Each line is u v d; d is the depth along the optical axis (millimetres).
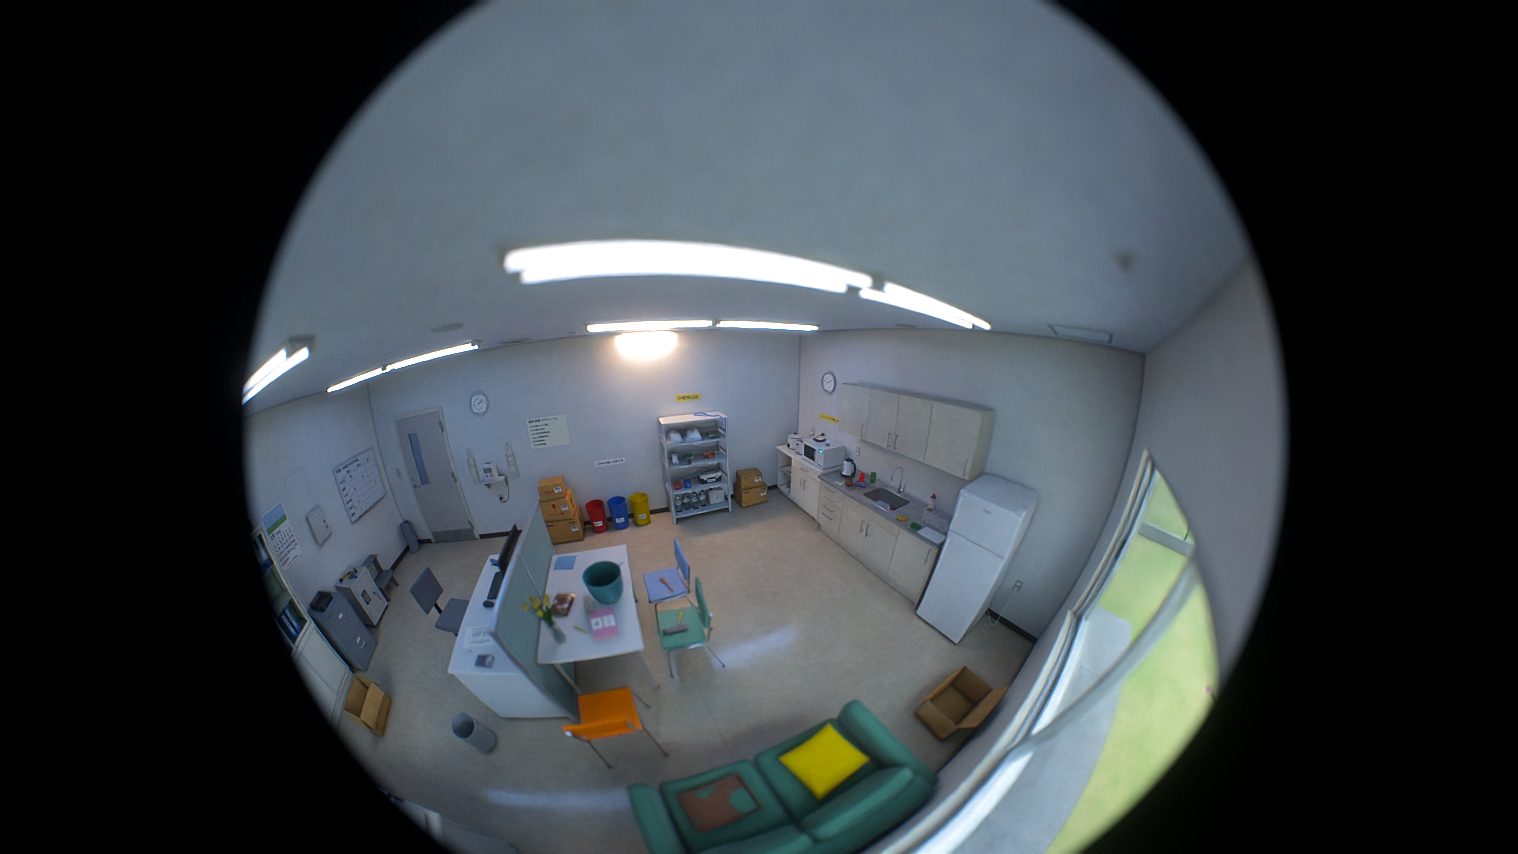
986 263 637
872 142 265
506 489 3061
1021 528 1593
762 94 187
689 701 1568
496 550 2794
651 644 2059
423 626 1200
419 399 2098
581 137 206
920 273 898
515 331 1822
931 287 1065
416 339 915
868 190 411
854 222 568
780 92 183
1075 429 1427
